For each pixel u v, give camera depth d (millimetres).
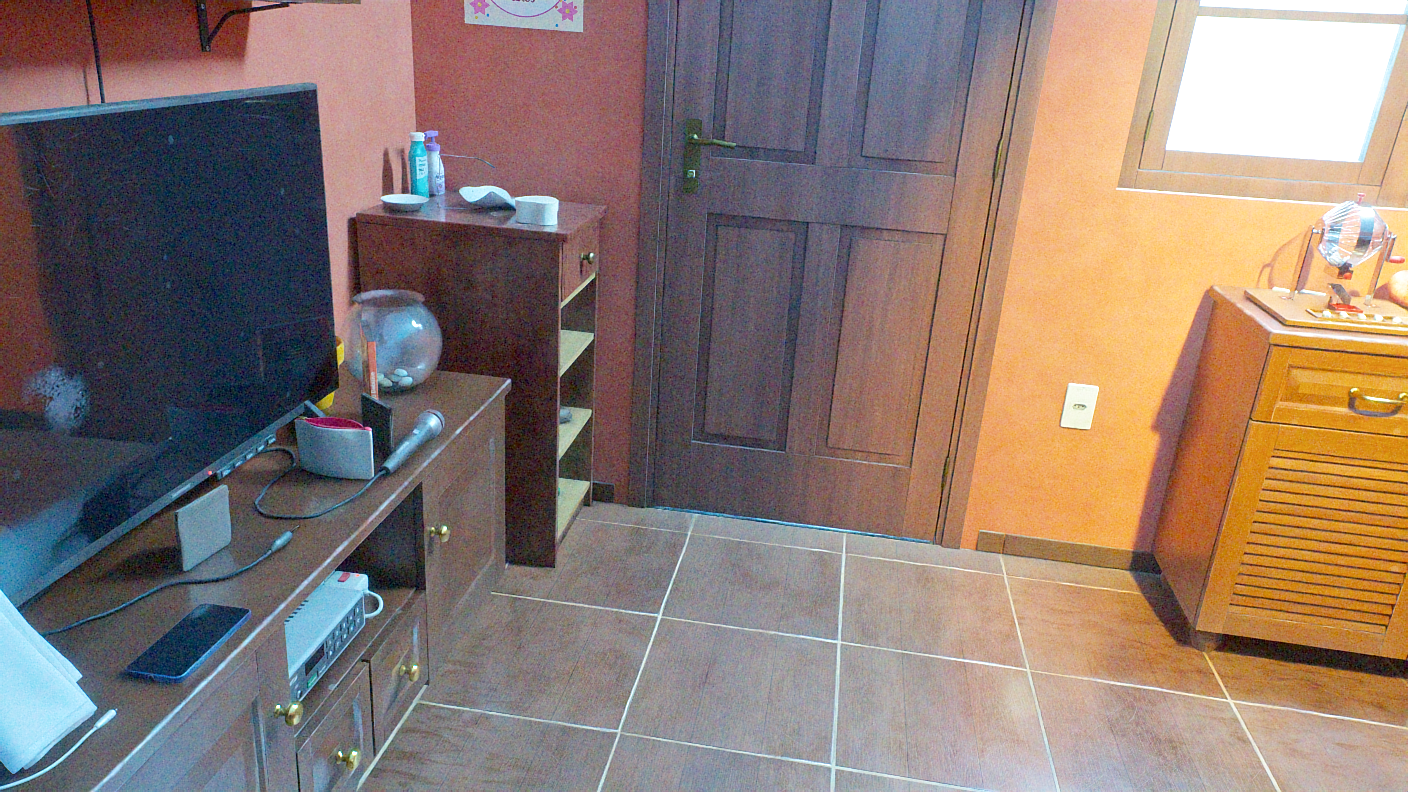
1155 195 2441
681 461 2877
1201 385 2492
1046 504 2751
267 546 1528
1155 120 2413
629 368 2804
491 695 2114
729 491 2886
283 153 1698
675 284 2701
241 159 1585
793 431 2793
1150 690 2279
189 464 1543
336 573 1884
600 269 2719
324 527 1591
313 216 1813
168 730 1171
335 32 2218
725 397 2794
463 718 2043
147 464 1449
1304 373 2138
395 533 1895
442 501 1974
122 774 1102
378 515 1653
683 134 2563
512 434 2484
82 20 1517
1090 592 2656
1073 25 2344
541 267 2325
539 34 2535
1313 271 2447
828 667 2276
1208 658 2413
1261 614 2331
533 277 2336
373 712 1756
